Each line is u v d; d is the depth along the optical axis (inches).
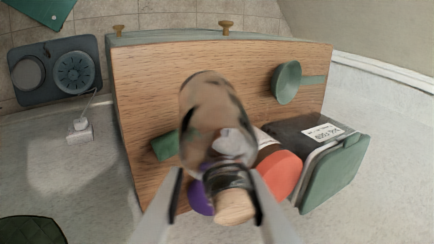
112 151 22.52
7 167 17.82
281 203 16.34
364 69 40.35
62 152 21.62
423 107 30.34
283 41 12.60
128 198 16.42
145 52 8.97
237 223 3.03
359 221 13.81
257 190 3.27
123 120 9.72
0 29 23.76
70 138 22.63
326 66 15.77
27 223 9.87
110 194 16.62
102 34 34.03
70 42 31.55
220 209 2.77
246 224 14.53
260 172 9.42
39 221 10.56
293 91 13.82
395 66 34.21
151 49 9.04
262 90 13.29
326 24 42.14
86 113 31.83
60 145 22.92
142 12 35.90
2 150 20.60
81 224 13.37
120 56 8.49
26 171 17.80
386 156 21.70
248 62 11.90
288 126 14.44
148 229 2.31
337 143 11.92
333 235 13.02
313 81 14.64
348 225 13.63
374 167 19.95
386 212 14.14
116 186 17.59
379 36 32.60
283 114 15.28
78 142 23.34
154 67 9.46
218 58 10.88
